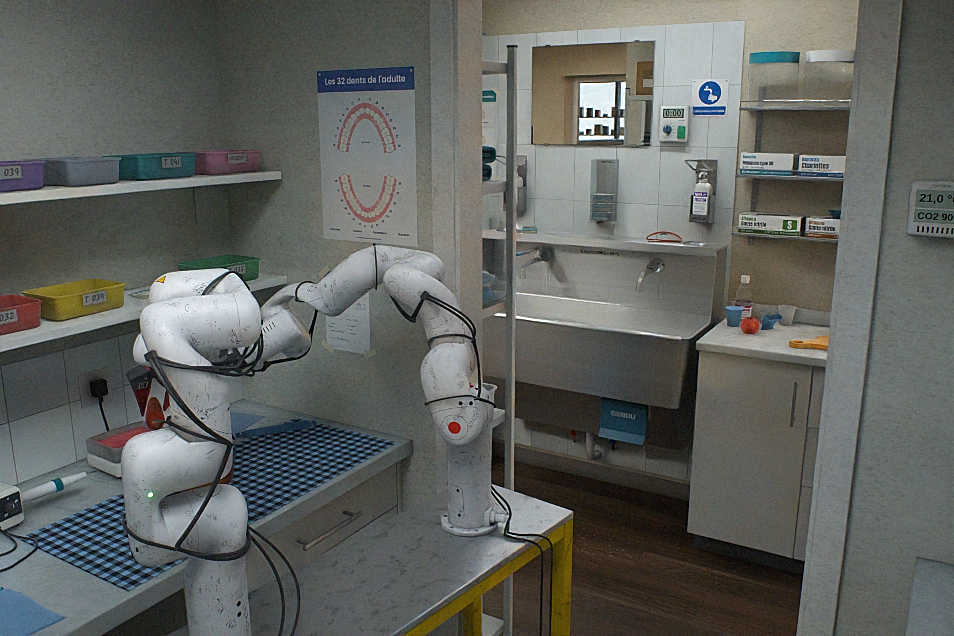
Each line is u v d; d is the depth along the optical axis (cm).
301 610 145.5
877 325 146.2
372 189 199.6
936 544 148.0
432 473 207.9
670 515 359.4
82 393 193.5
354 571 158.4
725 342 302.0
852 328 147.3
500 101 382.4
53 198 159.9
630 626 279.8
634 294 360.6
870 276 144.0
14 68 171.5
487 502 173.7
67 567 147.7
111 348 199.6
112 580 143.3
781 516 301.9
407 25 185.5
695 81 333.6
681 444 351.9
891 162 139.8
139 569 147.0
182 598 172.0
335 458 196.4
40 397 184.8
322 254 212.7
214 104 219.1
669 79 339.3
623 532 344.8
